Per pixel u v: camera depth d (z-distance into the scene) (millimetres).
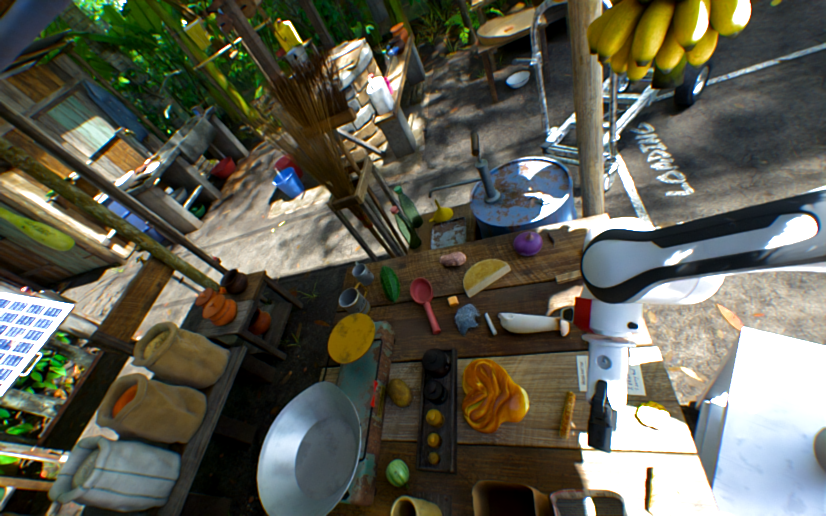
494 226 1138
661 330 1398
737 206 1559
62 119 4428
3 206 4149
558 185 1128
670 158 1870
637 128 2104
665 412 594
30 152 4100
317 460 698
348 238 2766
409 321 975
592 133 1144
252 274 2246
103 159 4791
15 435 2786
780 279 1323
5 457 2752
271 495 648
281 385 2137
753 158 1661
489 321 853
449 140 2974
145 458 1510
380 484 746
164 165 4000
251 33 2532
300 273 2770
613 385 502
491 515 627
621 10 421
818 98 1698
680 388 1259
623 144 2077
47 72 4393
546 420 679
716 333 1310
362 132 3302
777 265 300
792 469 624
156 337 1815
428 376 835
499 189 1241
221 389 1861
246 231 3685
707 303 1383
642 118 2135
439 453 719
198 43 4242
